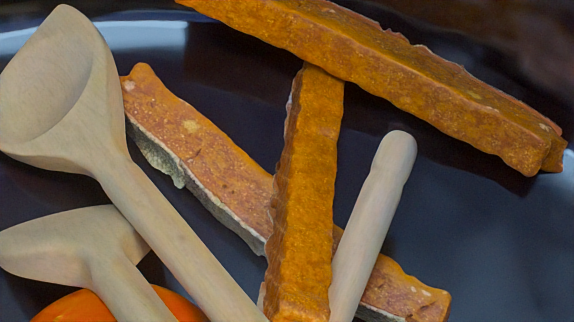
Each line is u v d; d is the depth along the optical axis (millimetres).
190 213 491
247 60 513
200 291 406
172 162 488
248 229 474
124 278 396
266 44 515
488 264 485
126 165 450
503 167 498
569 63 474
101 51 484
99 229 438
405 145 450
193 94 508
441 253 486
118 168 449
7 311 477
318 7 495
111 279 399
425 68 488
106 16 518
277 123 504
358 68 489
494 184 496
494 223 490
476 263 485
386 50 490
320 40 488
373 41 492
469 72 507
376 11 502
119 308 384
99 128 463
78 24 498
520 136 485
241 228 478
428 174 497
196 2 489
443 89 485
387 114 506
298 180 451
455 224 490
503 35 482
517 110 493
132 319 373
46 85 498
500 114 484
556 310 479
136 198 438
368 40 490
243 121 504
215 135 487
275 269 423
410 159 451
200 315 427
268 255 446
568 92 488
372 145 501
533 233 489
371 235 442
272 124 504
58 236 439
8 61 512
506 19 473
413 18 497
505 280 483
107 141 459
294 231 428
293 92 502
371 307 464
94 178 466
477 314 478
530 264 485
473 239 488
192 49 515
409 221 490
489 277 483
